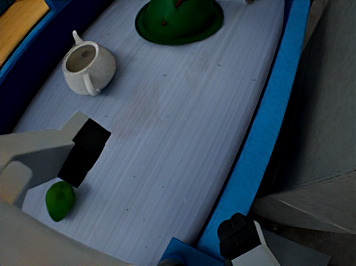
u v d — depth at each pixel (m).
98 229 0.357
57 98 0.481
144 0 0.577
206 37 0.486
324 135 0.239
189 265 0.218
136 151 0.403
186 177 0.373
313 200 0.274
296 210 0.397
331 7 0.367
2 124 0.440
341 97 0.220
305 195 0.272
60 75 0.509
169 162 0.387
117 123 0.431
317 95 0.324
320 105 0.293
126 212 0.363
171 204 0.359
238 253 0.087
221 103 0.416
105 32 0.544
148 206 0.363
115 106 0.446
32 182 0.051
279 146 0.481
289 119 0.486
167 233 0.341
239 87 0.424
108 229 0.355
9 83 0.419
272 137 0.265
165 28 0.474
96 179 0.393
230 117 0.403
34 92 0.502
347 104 0.198
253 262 0.082
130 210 0.364
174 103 0.429
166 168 0.383
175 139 0.401
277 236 0.745
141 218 0.356
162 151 0.396
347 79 0.214
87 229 0.359
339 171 0.168
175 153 0.392
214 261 0.216
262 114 0.278
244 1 0.524
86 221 0.365
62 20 0.481
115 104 0.448
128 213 0.362
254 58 0.446
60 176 0.062
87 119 0.066
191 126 0.407
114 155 0.406
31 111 0.481
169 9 0.437
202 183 0.365
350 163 0.153
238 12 0.508
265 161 0.255
